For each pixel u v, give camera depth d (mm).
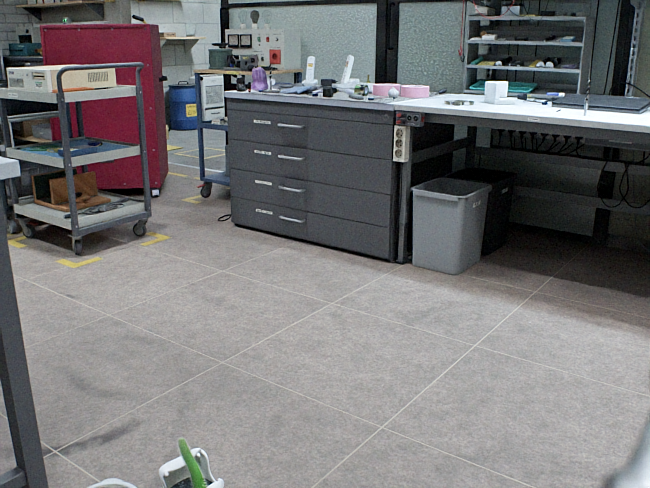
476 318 2397
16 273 2825
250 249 3155
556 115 2389
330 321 2371
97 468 1553
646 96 2949
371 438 1682
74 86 2993
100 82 3100
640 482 145
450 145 3139
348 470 1557
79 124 3470
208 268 2899
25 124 5486
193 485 1268
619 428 1716
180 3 6997
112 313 2428
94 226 3050
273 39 3811
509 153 3093
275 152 3205
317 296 2596
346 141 2933
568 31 2972
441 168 3222
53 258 3018
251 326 2327
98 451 1618
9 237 3328
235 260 3002
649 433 168
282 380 1965
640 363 2061
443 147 3082
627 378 1971
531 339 2231
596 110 2558
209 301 2542
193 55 7289
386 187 2866
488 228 3024
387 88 3049
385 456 1609
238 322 2359
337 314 2430
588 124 2274
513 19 2971
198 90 3921
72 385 1924
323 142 3013
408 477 1531
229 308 2479
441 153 3077
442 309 2476
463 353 2134
